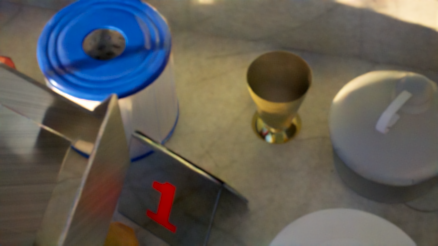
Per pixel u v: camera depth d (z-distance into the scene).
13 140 0.621
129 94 0.674
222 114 0.782
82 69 0.684
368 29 0.774
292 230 0.615
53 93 0.600
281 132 0.759
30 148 0.626
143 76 0.679
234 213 0.726
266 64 0.740
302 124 0.774
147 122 0.719
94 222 0.595
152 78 0.679
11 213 0.600
